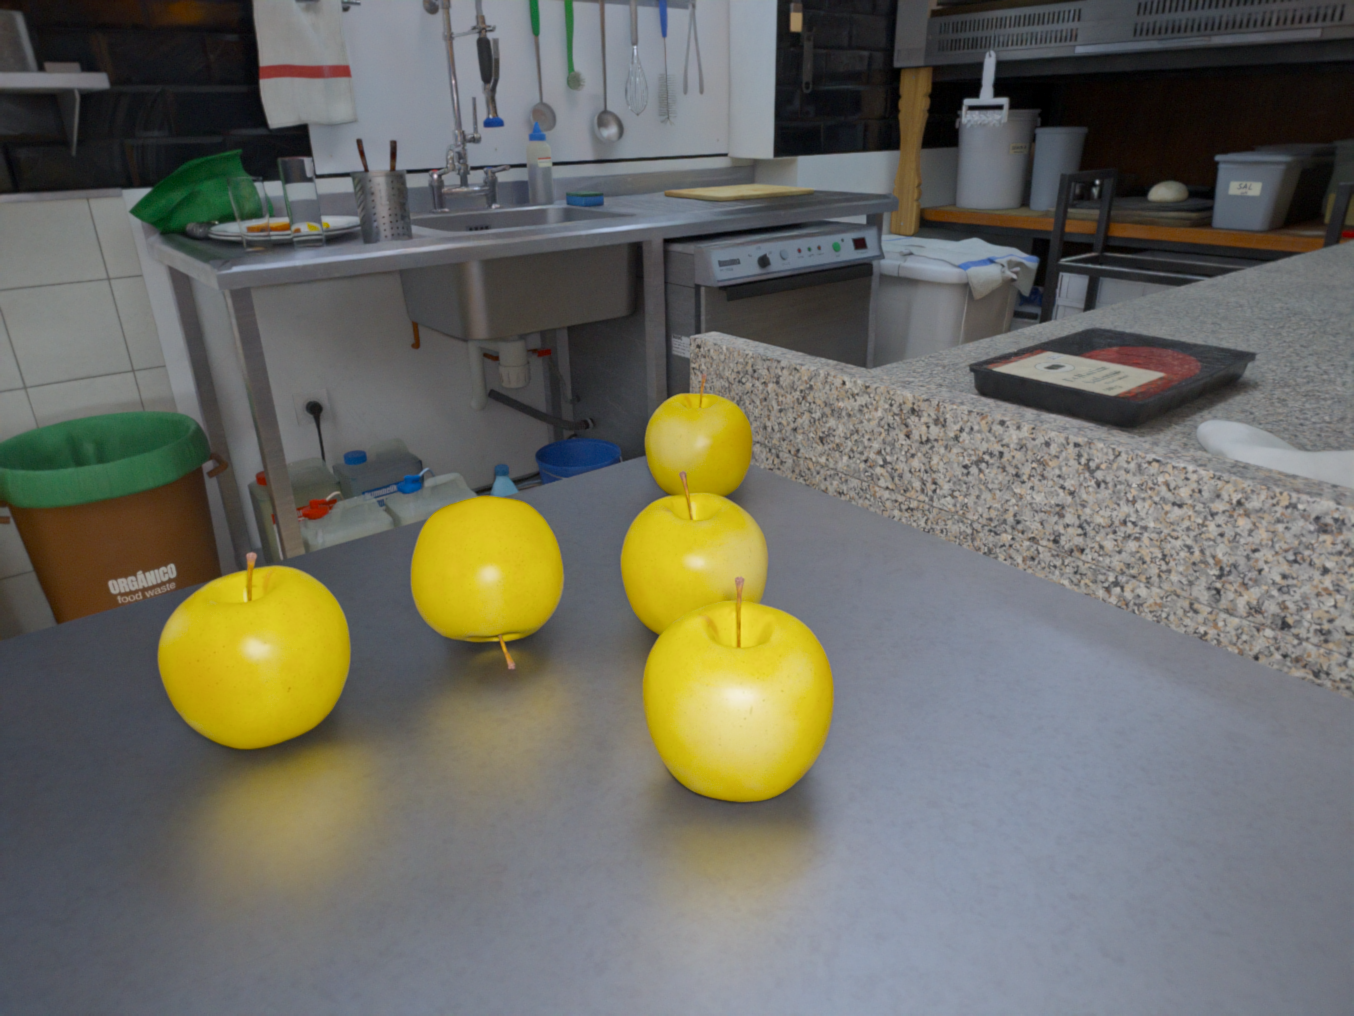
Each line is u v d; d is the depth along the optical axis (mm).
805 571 533
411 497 1974
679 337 2165
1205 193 2928
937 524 618
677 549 429
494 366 2568
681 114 2702
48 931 304
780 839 337
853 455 663
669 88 2593
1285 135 2921
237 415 2172
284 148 2061
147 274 1967
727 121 2816
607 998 277
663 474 615
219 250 1739
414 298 2107
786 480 667
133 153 1886
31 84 1521
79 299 1903
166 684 368
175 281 1954
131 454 1885
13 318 1843
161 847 339
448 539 426
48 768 382
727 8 2690
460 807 355
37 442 1769
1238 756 375
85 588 1665
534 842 337
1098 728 393
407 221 1781
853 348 2443
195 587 529
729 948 293
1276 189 2337
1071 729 393
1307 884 313
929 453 607
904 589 511
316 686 378
